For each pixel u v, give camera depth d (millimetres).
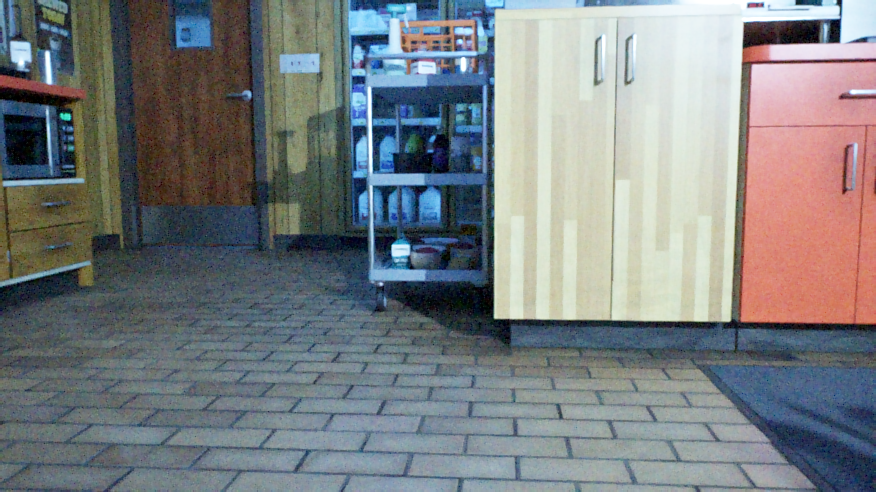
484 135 2496
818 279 1971
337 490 1212
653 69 1947
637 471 1279
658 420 1530
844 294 1969
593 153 1987
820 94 1915
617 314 2033
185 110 4686
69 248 3093
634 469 1287
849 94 1909
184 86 4668
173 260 4143
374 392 1730
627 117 1968
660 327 2104
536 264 2037
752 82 1927
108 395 1720
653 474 1266
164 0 4615
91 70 4547
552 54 1967
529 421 1529
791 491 1197
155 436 1458
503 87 1989
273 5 4482
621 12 1955
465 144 2925
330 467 1304
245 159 4687
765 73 1922
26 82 2794
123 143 4662
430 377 1848
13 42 2997
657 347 2112
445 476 1263
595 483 1232
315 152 4565
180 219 4773
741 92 2001
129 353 2103
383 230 4561
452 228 4519
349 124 4504
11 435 1469
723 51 1925
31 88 2824
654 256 2004
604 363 1966
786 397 1660
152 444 1417
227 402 1664
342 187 4563
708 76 1936
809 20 2046
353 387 1769
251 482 1245
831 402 1624
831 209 1947
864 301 1967
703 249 1990
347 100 4487
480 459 1335
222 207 4737
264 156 4586
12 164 3087
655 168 1977
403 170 2676
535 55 1971
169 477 1267
